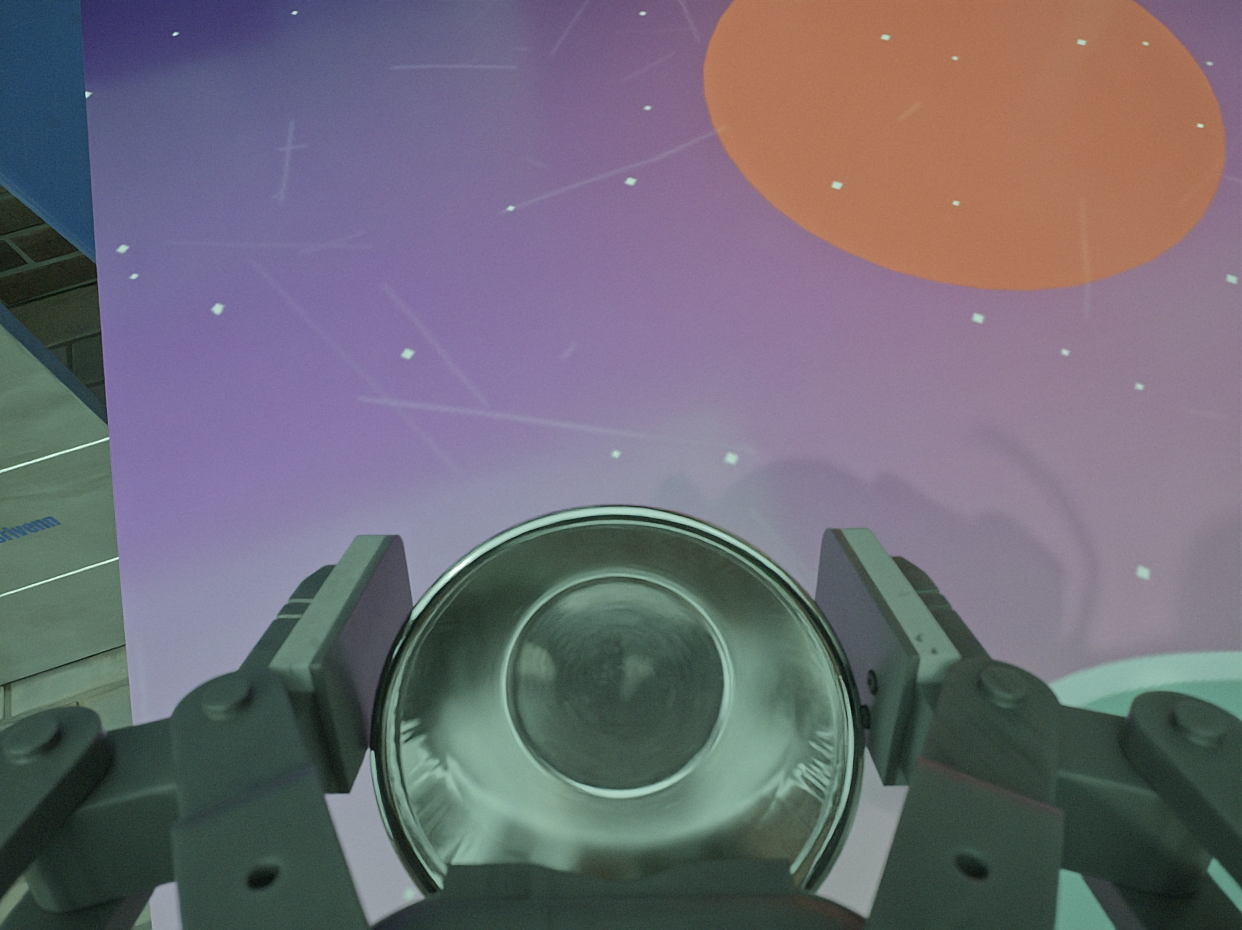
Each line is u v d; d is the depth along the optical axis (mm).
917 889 53
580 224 319
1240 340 287
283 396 286
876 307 298
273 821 59
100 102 361
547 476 269
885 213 318
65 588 923
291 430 280
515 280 307
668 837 123
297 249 317
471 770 119
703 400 281
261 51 373
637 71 360
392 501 267
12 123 567
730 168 331
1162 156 329
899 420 276
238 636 247
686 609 130
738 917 57
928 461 268
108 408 286
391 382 288
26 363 668
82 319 1323
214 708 77
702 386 284
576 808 128
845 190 324
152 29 384
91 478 799
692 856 118
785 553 255
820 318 296
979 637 241
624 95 353
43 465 764
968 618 244
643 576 129
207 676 242
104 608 979
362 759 101
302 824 59
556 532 103
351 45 373
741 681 127
